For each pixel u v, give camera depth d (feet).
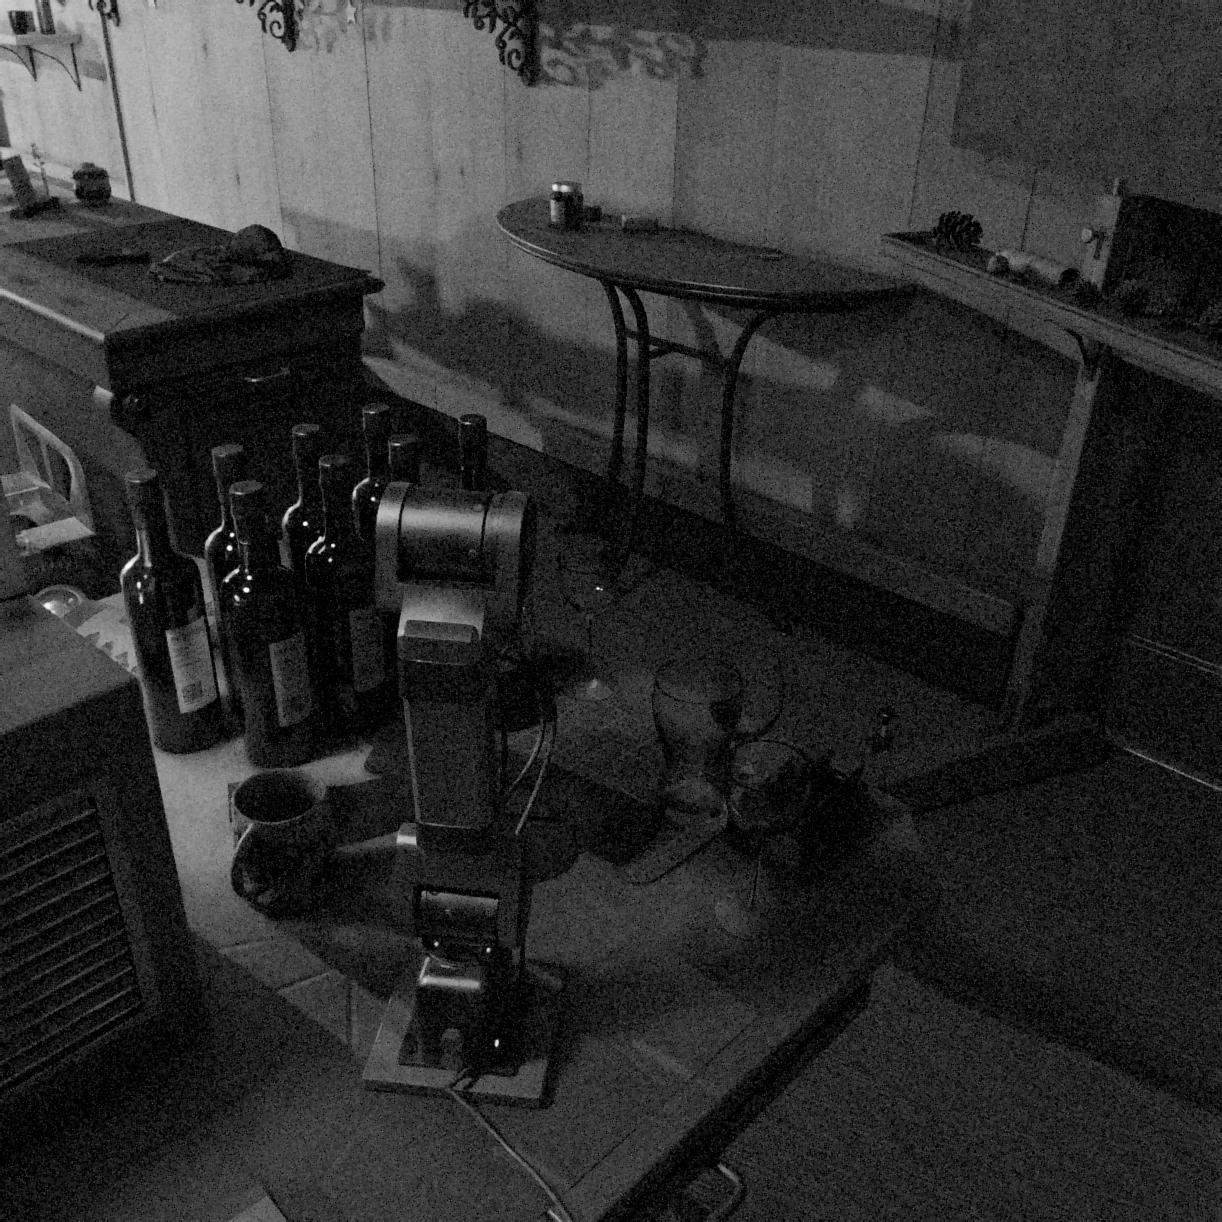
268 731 3.982
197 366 7.966
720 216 9.015
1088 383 6.688
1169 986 6.489
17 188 10.087
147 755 2.623
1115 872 7.274
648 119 9.160
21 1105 2.714
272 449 8.719
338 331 8.678
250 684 3.896
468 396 11.591
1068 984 6.482
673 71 8.852
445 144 10.804
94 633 4.360
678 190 9.199
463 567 2.458
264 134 12.660
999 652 8.546
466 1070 2.916
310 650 4.432
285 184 12.718
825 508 9.293
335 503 3.908
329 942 3.389
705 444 9.916
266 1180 2.745
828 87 8.044
